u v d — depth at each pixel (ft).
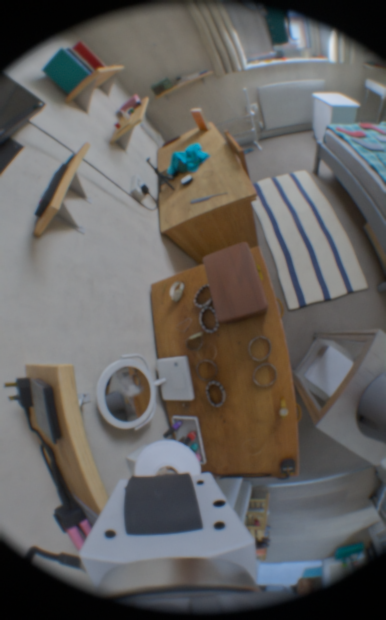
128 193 2.144
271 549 1.968
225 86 2.791
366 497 1.534
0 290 0.593
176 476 0.223
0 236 0.582
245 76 2.345
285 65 1.625
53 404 0.401
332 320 3.424
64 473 0.386
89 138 1.355
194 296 1.877
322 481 2.483
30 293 0.802
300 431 3.215
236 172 2.391
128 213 2.080
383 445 0.794
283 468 1.082
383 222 2.087
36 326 0.810
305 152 4.166
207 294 1.818
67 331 1.039
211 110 3.767
